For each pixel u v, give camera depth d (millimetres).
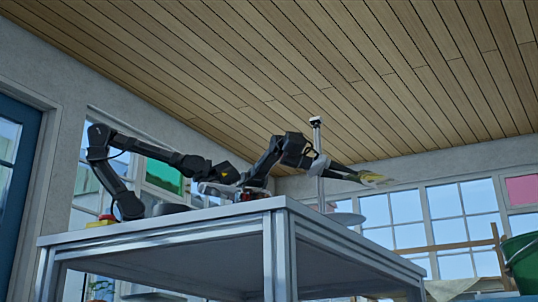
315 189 4914
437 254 4320
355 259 1470
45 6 2899
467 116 4085
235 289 2043
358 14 2998
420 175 4581
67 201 3018
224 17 3003
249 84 3632
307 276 1857
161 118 3911
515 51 3337
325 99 3825
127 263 1641
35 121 3084
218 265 1693
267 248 1189
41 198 2881
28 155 2987
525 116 4099
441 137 4400
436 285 3671
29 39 3081
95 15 2972
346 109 3959
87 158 1704
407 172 4638
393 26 3098
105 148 1788
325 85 3658
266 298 1142
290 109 3947
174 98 3782
